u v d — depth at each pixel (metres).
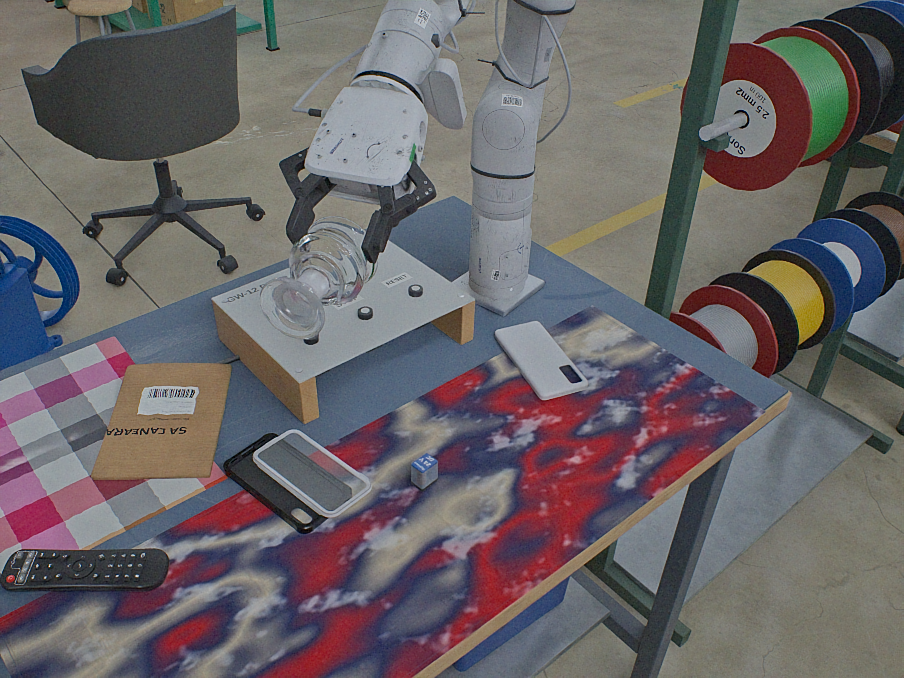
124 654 0.826
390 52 0.790
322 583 0.901
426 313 1.177
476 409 1.129
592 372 1.196
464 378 1.180
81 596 0.879
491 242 1.260
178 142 2.596
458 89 0.788
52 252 2.463
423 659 0.831
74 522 0.958
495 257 1.274
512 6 1.080
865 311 2.473
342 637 0.849
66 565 0.883
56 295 2.565
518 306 1.325
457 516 0.980
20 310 2.400
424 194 0.763
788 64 1.174
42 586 0.865
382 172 0.761
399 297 1.207
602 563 1.896
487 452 1.065
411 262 1.282
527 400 1.145
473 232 1.278
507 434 1.091
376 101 0.786
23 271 2.399
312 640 0.845
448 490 1.012
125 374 1.154
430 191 0.763
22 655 0.820
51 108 2.605
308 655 0.832
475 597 0.891
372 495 1.003
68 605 0.869
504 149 1.163
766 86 1.212
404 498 1.000
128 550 0.905
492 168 1.187
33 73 2.601
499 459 1.055
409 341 1.247
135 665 0.817
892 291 2.563
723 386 1.176
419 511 0.985
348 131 0.779
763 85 1.215
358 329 1.144
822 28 1.328
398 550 0.939
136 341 1.234
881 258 1.778
